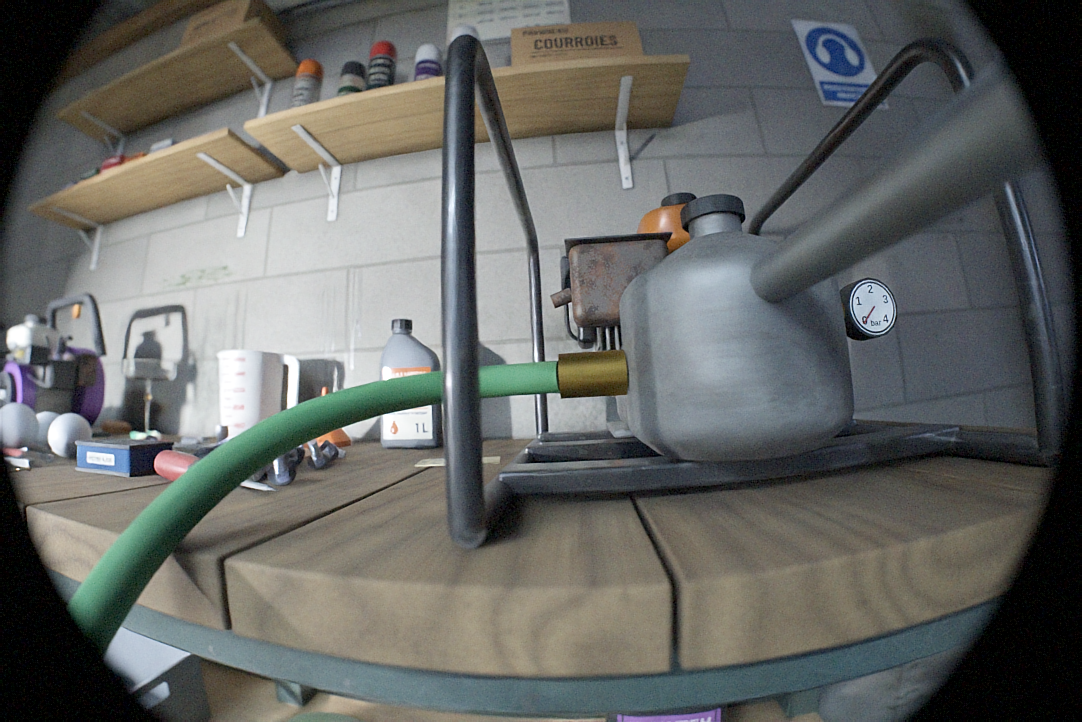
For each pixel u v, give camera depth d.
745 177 0.886
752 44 0.941
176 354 0.974
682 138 0.916
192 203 1.048
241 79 1.046
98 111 0.997
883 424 0.532
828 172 0.867
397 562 0.199
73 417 0.441
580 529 0.247
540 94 0.802
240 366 0.753
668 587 0.162
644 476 0.302
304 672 0.207
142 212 1.065
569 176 0.928
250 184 1.020
